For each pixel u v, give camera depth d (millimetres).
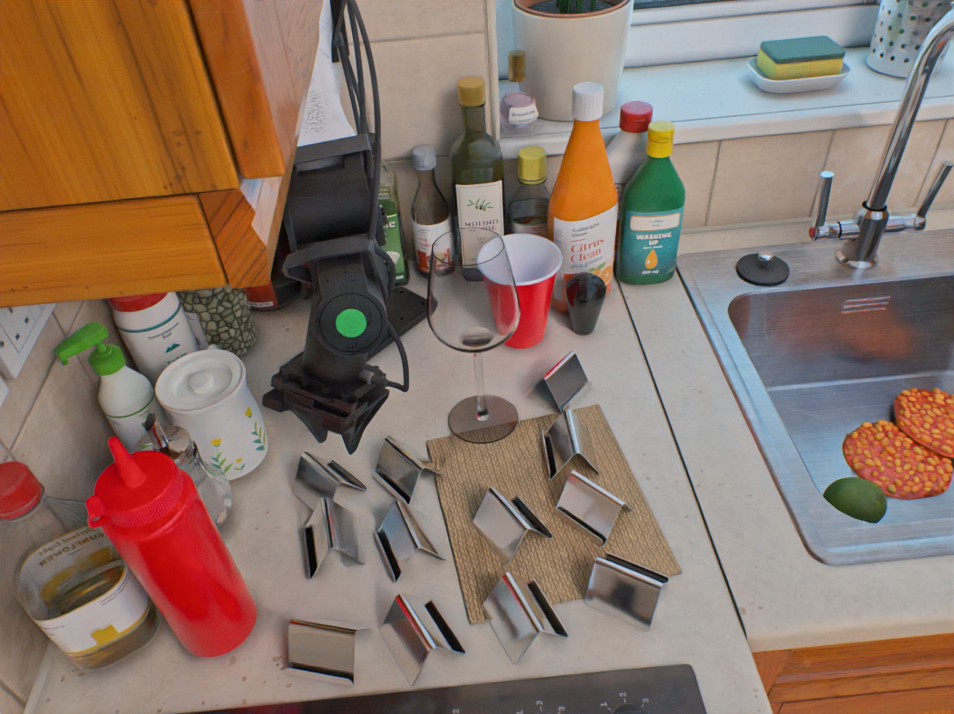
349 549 710
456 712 607
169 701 635
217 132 307
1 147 305
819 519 722
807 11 1080
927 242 1033
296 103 362
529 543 723
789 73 1000
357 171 613
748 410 827
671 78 1080
